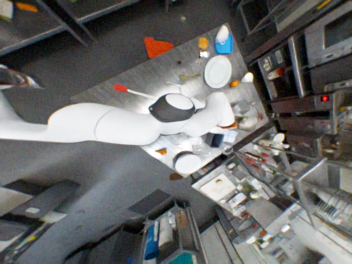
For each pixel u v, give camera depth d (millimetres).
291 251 1668
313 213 784
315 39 1006
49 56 988
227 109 382
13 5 707
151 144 724
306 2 1178
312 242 1644
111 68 1159
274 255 1717
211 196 1034
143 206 1879
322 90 1280
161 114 165
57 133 141
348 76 1032
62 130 134
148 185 1783
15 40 752
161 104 161
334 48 968
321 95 1299
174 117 170
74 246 1688
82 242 1713
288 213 1890
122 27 1087
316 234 1689
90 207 1573
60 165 1285
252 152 1048
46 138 156
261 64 1549
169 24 1204
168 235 1503
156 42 829
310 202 695
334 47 963
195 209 2387
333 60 1062
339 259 1423
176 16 1202
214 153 939
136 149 1527
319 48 1030
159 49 853
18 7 715
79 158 1328
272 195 1497
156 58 581
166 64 605
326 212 661
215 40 628
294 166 2806
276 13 1277
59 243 1591
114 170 1518
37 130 166
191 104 185
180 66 632
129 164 1562
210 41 643
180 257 1165
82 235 1674
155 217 2064
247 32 1522
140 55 1206
